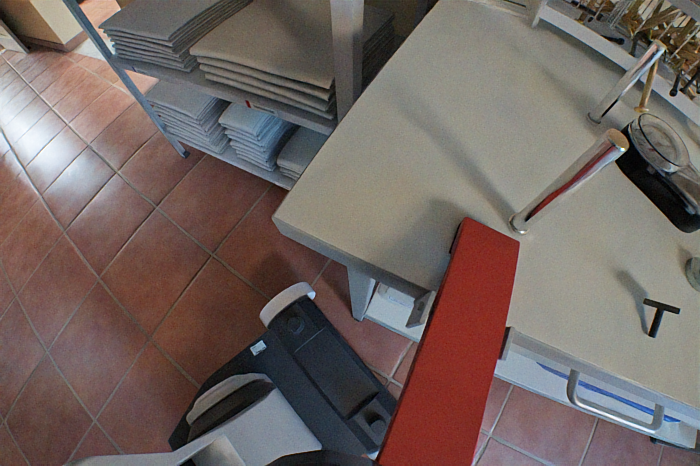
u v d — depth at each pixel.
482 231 0.153
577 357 0.138
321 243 0.165
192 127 0.891
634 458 0.732
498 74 0.238
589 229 0.172
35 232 1.048
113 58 0.706
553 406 0.837
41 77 1.624
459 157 0.193
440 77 0.230
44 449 0.673
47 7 1.410
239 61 0.517
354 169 0.185
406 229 0.168
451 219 0.172
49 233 1.049
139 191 1.158
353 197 0.176
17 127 1.376
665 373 0.131
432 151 0.194
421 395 0.105
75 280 0.965
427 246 0.164
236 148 0.925
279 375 0.730
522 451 0.779
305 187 0.179
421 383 0.108
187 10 0.585
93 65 1.631
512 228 0.167
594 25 0.269
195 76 0.643
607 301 0.151
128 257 1.022
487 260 0.143
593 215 0.177
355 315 0.840
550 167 0.193
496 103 0.220
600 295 0.153
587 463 0.742
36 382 0.774
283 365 0.742
